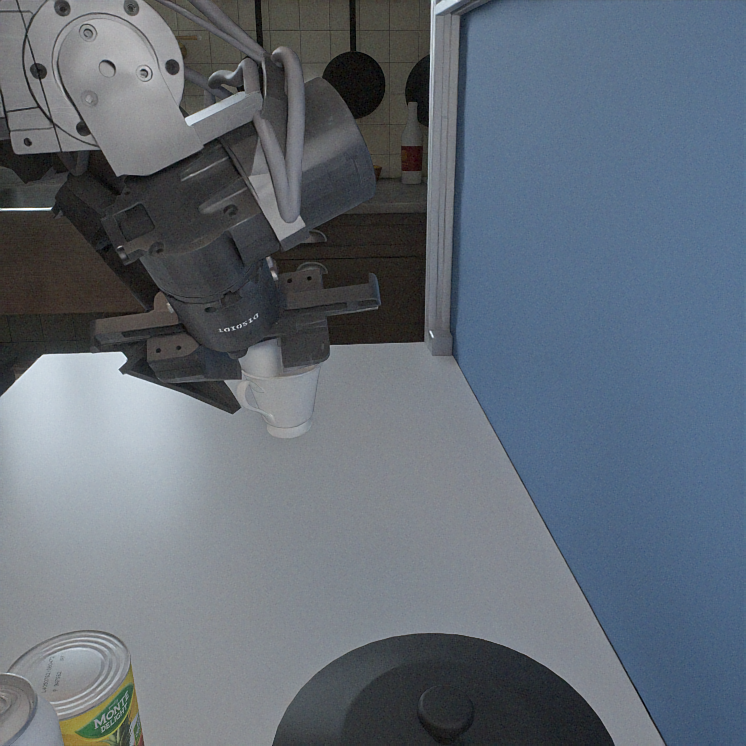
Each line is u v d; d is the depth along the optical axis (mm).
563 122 680
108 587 684
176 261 319
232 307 367
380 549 738
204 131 310
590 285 628
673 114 474
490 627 630
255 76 334
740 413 411
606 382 600
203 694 562
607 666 586
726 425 425
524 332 832
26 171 507
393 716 509
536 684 546
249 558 725
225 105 319
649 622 536
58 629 631
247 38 344
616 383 580
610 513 602
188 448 950
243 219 318
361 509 808
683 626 485
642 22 513
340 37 2668
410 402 1084
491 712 512
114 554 733
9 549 742
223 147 325
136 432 995
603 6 579
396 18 2660
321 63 2695
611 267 582
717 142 424
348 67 2601
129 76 280
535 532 764
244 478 875
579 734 505
